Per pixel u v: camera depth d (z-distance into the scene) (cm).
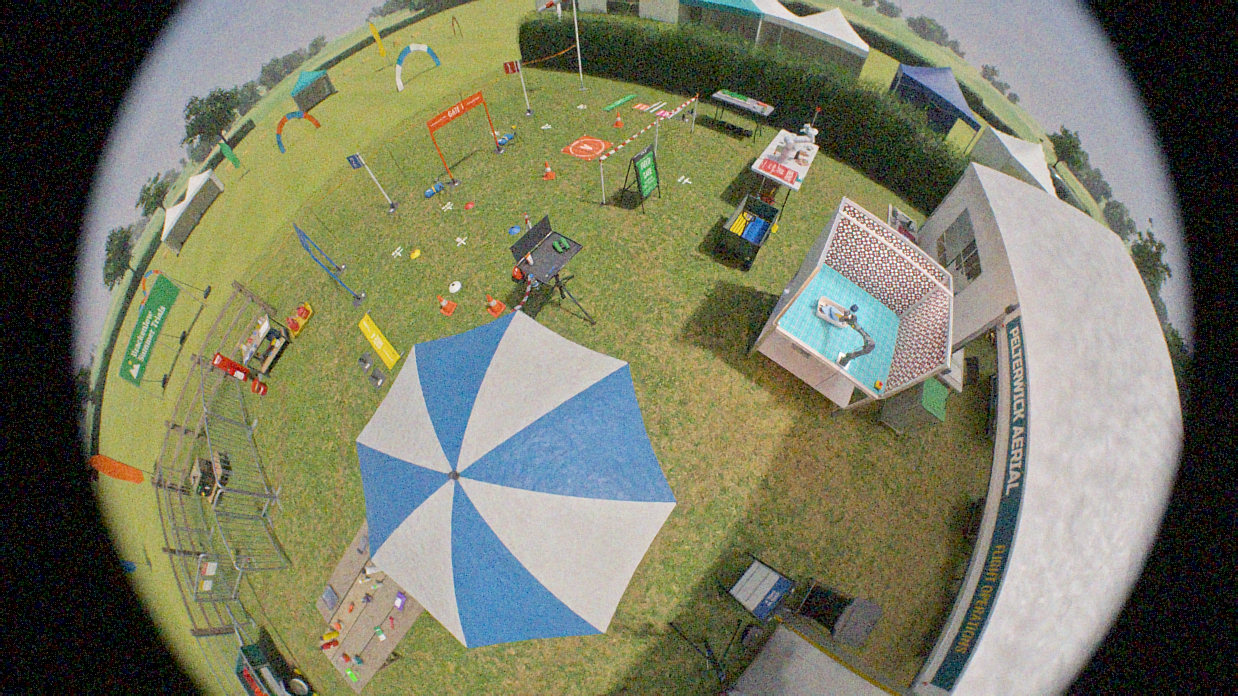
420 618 208.5
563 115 608.8
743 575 232.5
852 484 281.4
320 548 222.9
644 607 234.5
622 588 106.5
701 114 614.5
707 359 349.4
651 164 411.9
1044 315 116.1
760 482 289.3
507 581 95.4
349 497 261.7
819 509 272.3
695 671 198.3
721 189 483.9
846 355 244.6
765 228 406.4
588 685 190.3
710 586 243.1
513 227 442.2
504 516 102.6
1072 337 92.2
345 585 179.3
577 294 387.9
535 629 94.4
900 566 228.2
